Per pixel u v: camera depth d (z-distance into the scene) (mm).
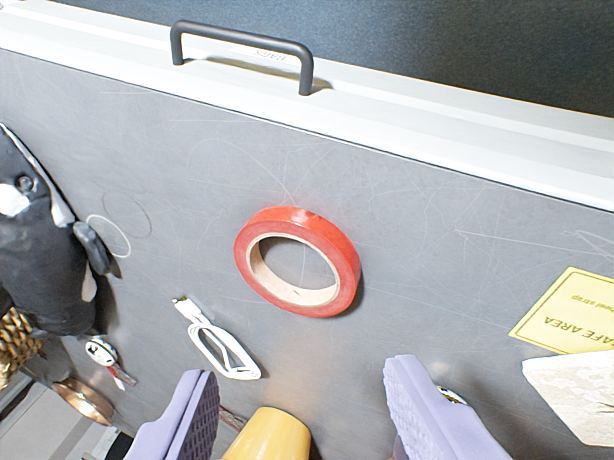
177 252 393
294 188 273
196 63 354
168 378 663
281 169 267
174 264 411
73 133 344
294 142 249
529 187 205
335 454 553
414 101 323
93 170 367
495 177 210
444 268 260
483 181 211
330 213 273
